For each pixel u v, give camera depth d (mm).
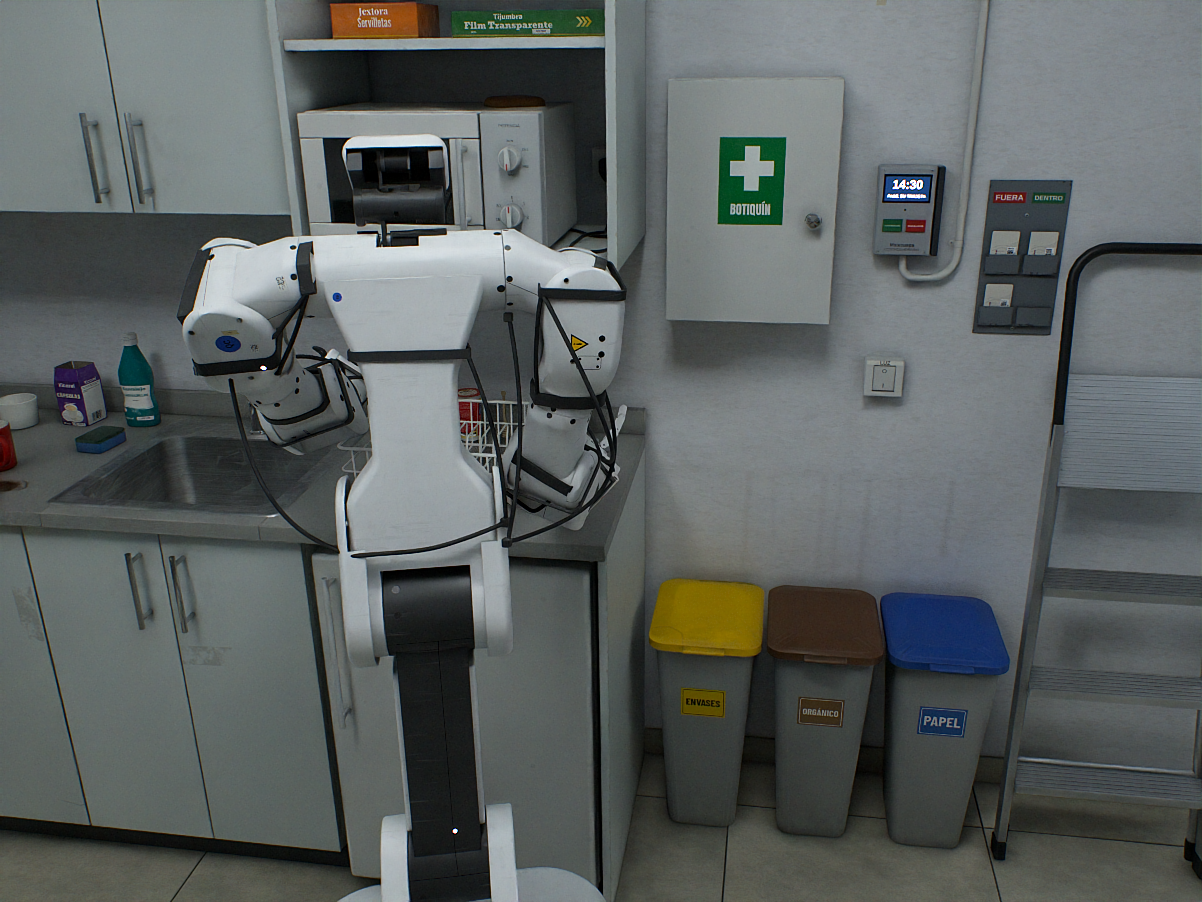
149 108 2039
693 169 2128
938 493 2434
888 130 2168
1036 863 2421
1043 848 2465
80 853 2484
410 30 1971
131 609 2178
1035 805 2603
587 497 1535
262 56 1970
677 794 2518
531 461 1483
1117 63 2060
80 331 2622
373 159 1337
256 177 2057
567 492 1481
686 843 2493
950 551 2481
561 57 2214
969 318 2280
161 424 2572
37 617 2224
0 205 2161
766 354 2377
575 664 2054
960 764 2357
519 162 1887
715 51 2164
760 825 2547
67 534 2134
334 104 2115
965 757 2348
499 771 2177
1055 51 2069
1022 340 2280
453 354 1332
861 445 2421
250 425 2548
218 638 2171
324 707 2209
